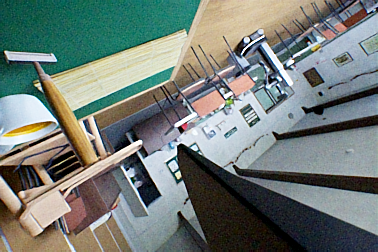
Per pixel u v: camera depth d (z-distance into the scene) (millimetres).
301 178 3215
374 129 3558
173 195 4579
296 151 4623
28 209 671
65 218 1192
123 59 265
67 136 162
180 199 4606
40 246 1236
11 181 1313
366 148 3173
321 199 2695
